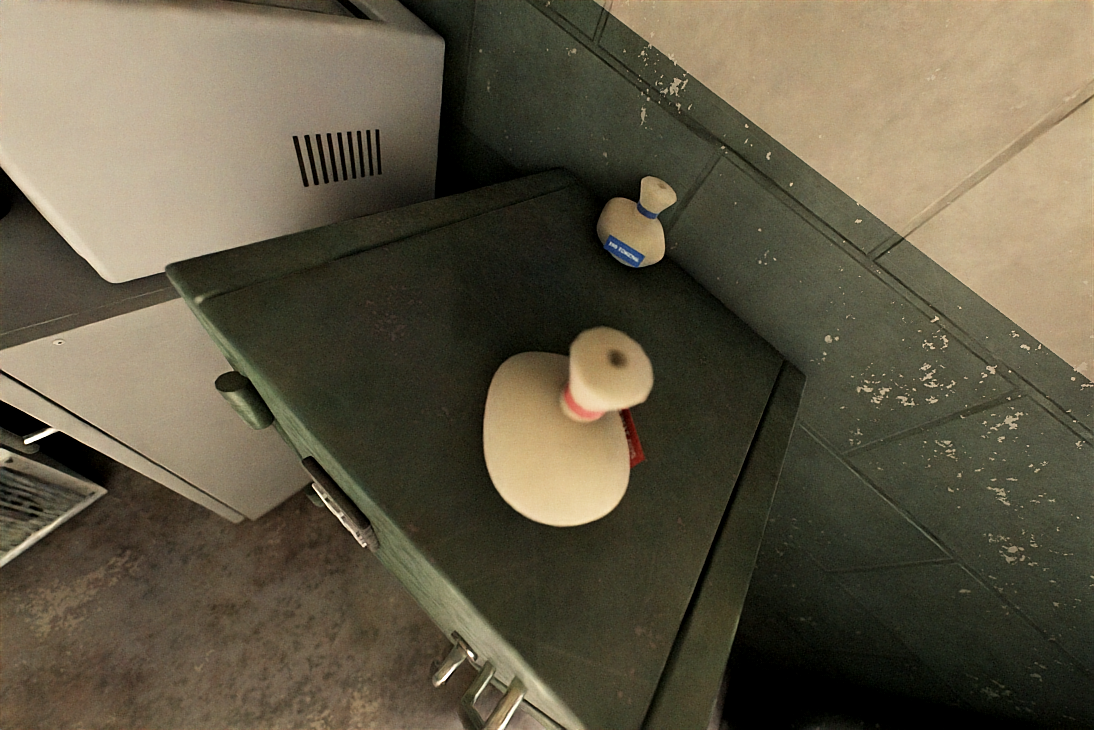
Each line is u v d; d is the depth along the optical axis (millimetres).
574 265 402
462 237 356
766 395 408
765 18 331
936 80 292
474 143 609
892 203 345
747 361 430
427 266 318
